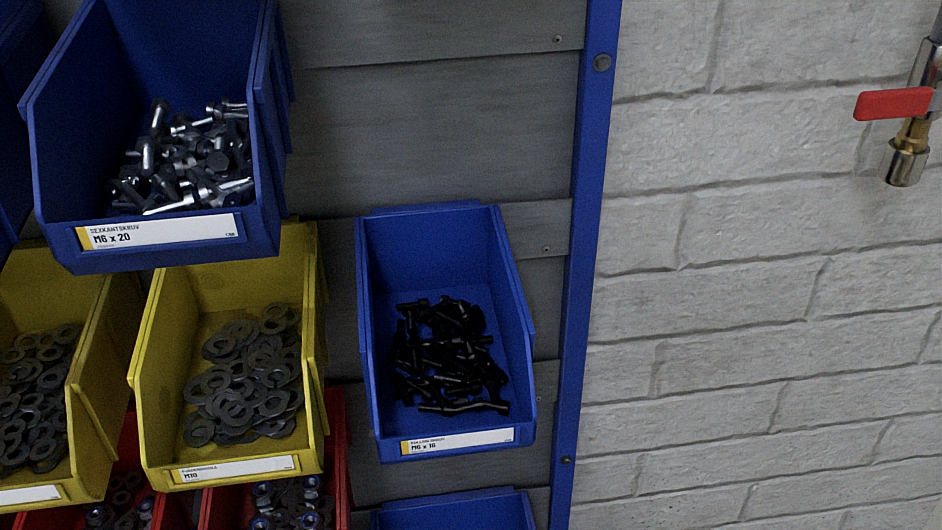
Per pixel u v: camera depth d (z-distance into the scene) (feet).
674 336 2.190
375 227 1.743
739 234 1.999
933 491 2.892
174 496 1.882
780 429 2.523
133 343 1.698
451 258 1.833
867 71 1.764
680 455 2.528
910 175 1.699
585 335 2.043
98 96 1.300
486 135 1.696
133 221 1.067
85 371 1.392
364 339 1.431
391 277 1.843
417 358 1.612
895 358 2.393
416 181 1.739
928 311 2.285
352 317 1.949
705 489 2.665
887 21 1.695
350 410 2.107
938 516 2.949
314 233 1.679
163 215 1.068
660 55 1.664
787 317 2.211
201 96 1.510
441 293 1.873
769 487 2.715
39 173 1.046
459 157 1.719
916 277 2.191
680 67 1.688
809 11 1.654
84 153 1.213
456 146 1.701
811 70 1.741
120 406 1.583
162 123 1.352
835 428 2.564
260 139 1.105
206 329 1.783
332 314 1.933
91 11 1.307
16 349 1.671
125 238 1.080
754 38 1.673
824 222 2.017
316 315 1.608
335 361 2.029
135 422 1.993
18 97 1.248
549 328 2.072
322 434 1.532
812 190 1.947
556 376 2.147
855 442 2.629
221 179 1.257
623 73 1.677
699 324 2.175
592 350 2.175
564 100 1.673
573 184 1.782
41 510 1.814
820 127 1.837
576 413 2.226
